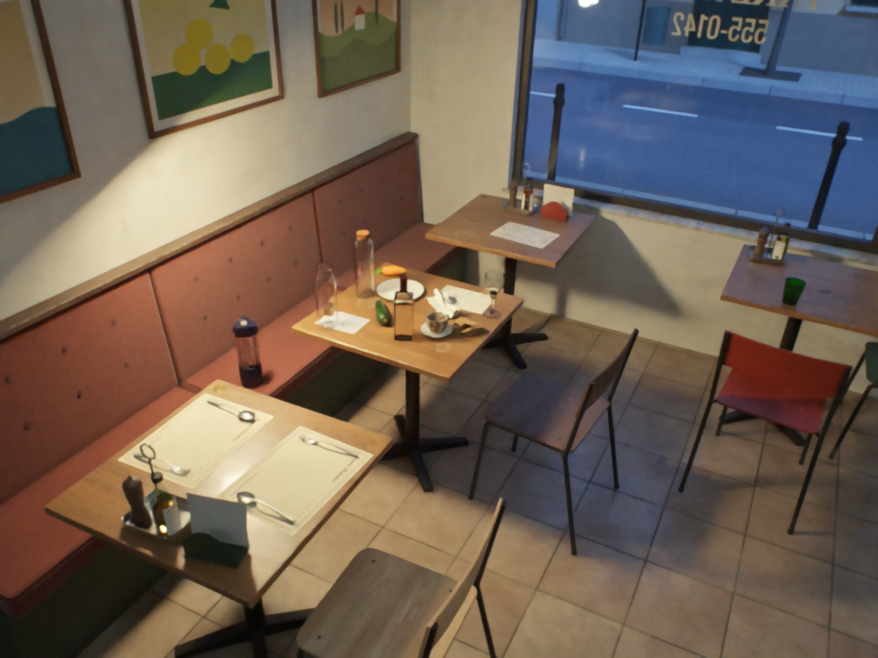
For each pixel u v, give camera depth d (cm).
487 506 309.1
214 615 257.8
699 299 409.1
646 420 365.0
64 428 253.9
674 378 398.6
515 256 351.5
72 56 231.7
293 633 252.6
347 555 283.3
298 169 351.9
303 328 283.5
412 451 328.7
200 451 219.1
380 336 280.4
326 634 200.3
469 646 250.7
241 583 177.9
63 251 247.0
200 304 301.6
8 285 232.2
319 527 196.7
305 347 327.0
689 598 271.5
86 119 241.9
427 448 335.4
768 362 278.8
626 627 259.6
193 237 291.7
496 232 372.6
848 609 269.8
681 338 424.9
